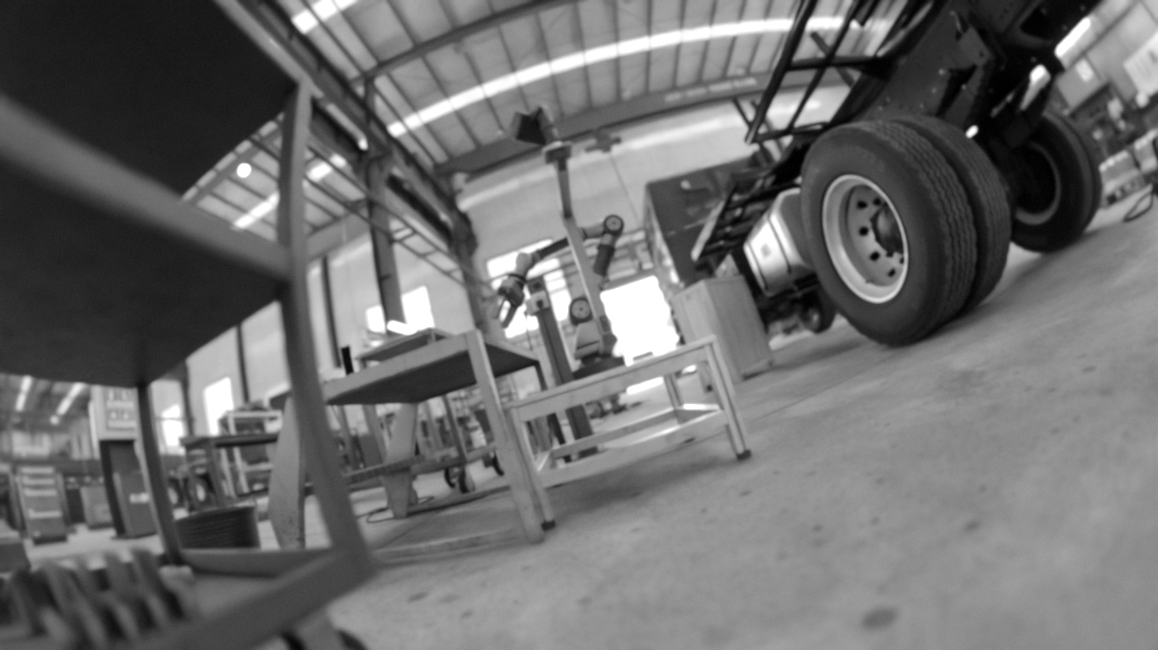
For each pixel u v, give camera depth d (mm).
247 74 339
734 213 5735
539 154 14216
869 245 1721
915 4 1063
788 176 3270
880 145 1141
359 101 8871
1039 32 663
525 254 1263
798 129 2297
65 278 132
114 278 182
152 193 173
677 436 923
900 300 1332
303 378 334
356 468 2767
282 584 207
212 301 307
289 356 339
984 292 1148
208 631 121
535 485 892
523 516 802
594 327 1203
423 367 957
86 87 150
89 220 121
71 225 108
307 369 341
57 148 72
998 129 1416
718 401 966
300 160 399
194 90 301
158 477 364
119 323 232
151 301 242
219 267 266
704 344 965
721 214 3351
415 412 1546
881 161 1164
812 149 1598
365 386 900
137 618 104
